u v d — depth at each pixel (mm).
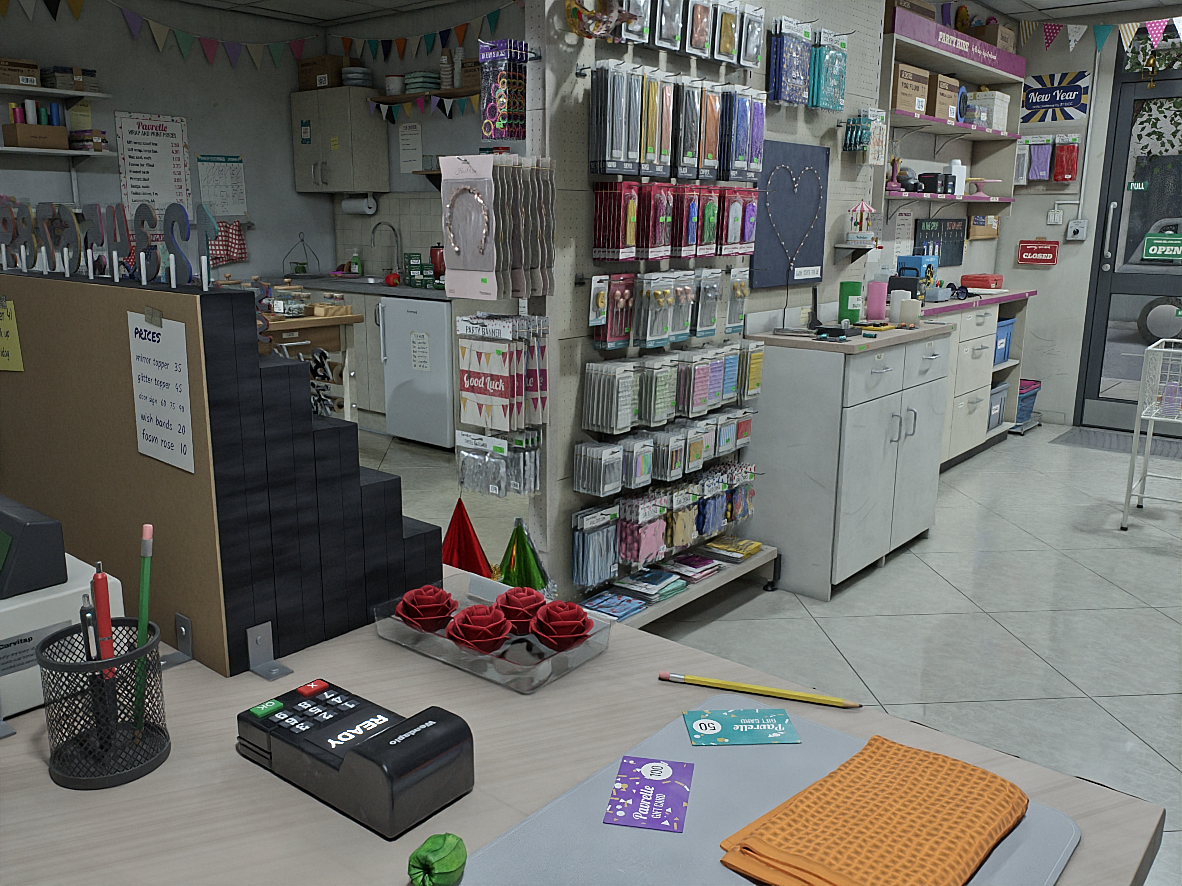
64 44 5261
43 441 1049
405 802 644
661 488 3089
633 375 2822
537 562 2672
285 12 6004
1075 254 6152
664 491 3064
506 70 2380
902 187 4671
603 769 724
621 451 2780
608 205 2670
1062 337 6280
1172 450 5657
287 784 708
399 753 648
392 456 5408
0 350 1083
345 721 725
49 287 974
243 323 830
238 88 6050
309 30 6363
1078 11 5790
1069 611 3336
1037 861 623
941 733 785
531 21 2499
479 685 859
